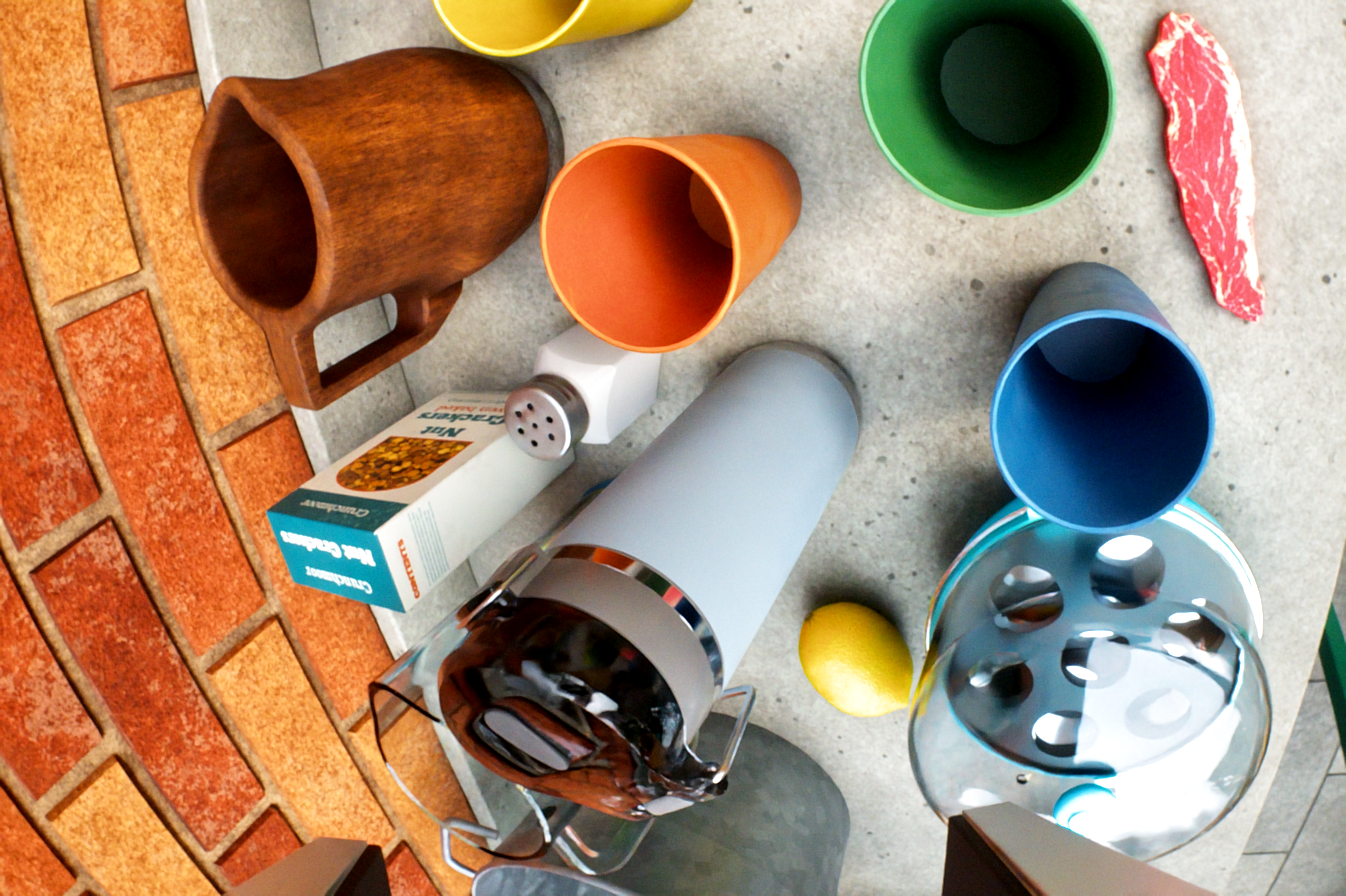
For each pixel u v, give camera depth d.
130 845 0.350
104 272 0.359
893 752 0.514
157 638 0.391
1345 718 0.632
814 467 0.340
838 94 0.346
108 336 0.364
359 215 0.295
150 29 0.358
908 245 0.366
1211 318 0.312
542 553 0.255
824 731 0.531
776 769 0.523
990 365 0.374
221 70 0.388
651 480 0.291
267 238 0.355
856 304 0.391
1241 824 0.413
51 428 0.333
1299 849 1.357
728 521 0.282
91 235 0.348
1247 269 0.286
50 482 0.332
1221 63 0.252
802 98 0.355
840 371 0.399
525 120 0.370
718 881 0.428
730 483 0.296
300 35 0.438
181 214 0.402
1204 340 0.318
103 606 0.359
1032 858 0.074
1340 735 0.632
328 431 0.487
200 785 0.406
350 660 0.529
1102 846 0.073
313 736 0.493
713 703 0.258
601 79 0.391
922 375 0.393
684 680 0.235
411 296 0.399
